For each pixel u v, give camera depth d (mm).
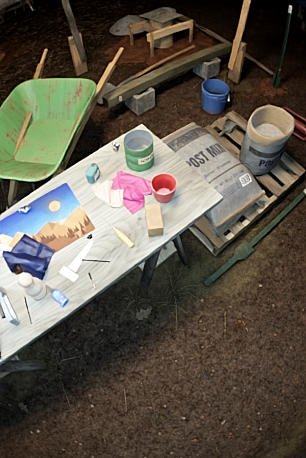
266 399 1611
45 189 1432
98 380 1721
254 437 1482
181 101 2767
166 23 2916
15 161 2007
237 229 2016
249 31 3496
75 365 1764
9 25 4006
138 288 1908
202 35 3375
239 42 2451
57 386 1698
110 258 1266
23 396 1655
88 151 2316
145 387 1699
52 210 1376
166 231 1313
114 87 2868
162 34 2962
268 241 2103
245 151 2065
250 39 3375
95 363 1771
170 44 3205
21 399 1644
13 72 3179
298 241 2093
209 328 1854
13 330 1131
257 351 1763
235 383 1679
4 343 1105
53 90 2107
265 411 1572
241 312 1891
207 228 2027
